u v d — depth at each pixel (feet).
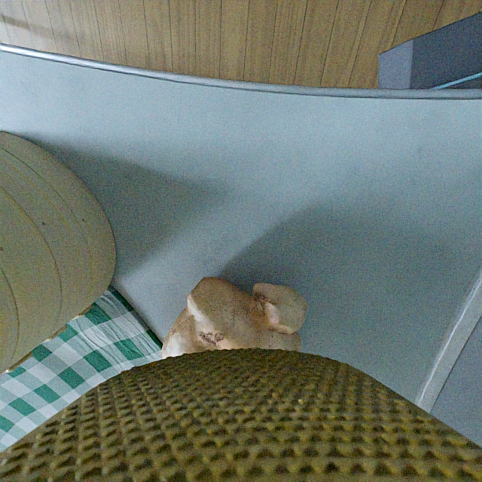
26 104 0.613
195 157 0.570
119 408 0.244
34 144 0.643
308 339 0.688
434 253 0.538
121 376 0.339
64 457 0.180
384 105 0.464
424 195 0.502
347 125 0.485
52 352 0.933
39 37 2.989
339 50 2.431
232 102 0.513
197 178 0.588
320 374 0.308
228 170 0.564
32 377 1.004
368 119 0.476
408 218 0.523
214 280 0.623
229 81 0.505
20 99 0.612
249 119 0.517
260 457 0.168
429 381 3.500
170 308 0.758
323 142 0.503
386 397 0.254
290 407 0.231
